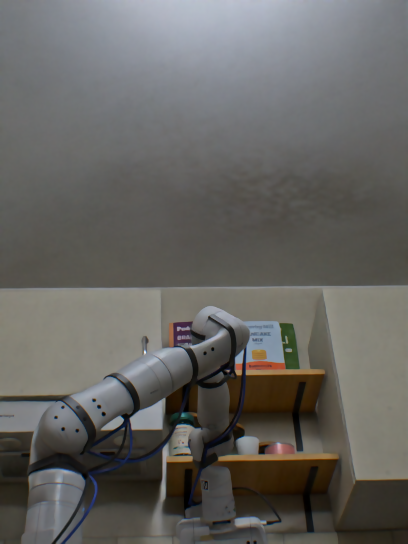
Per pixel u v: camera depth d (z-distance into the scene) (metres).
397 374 2.212
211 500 1.807
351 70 2.136
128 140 2.289
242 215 2.541
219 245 2.645
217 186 2.440
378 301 2.379
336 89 2.181
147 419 2.114
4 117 2.210
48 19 1.985
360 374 2.207
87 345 2.238
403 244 2.676
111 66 2.097
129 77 2.125
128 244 2.624
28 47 2.044
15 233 2.563
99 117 2.223
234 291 2.799
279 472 2.197
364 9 1.998
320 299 2.422
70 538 1.255
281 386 2.368
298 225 2.586
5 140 2.272
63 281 2.754
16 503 2.264
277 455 2.149
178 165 2.369
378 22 2.028
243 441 2.196
